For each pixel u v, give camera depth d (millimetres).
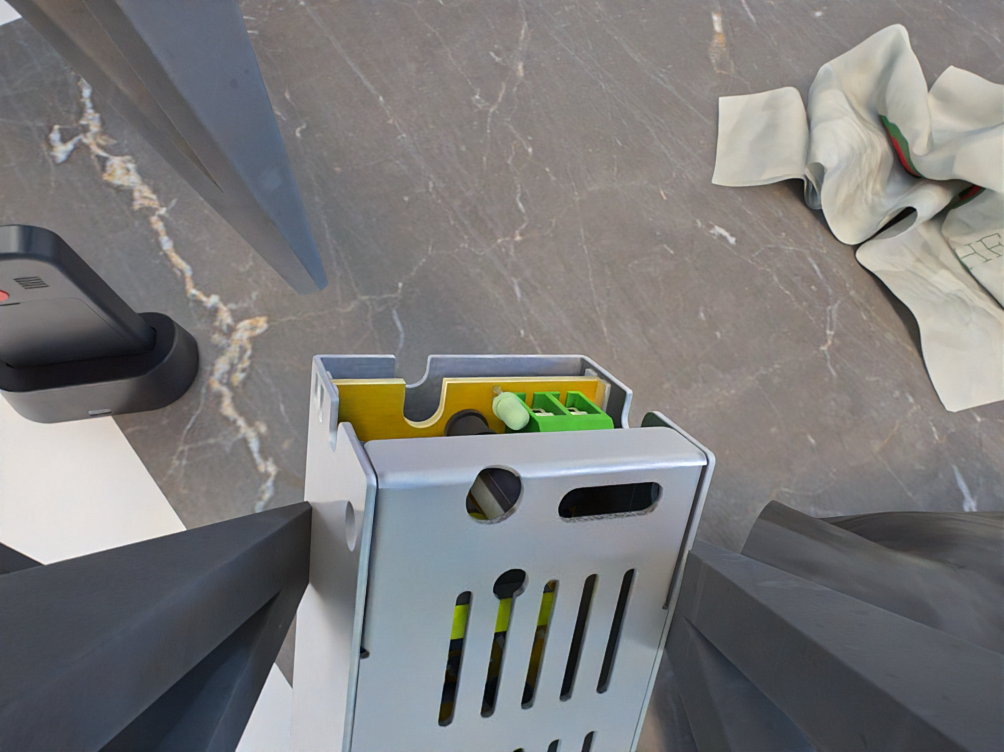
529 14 487
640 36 490
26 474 333
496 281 400
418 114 442
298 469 346
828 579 232
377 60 456
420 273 397
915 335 416
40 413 334
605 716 113
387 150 428
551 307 397
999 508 378
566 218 423
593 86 467
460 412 116
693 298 410
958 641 76
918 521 276
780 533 248
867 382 400
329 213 406
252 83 92
